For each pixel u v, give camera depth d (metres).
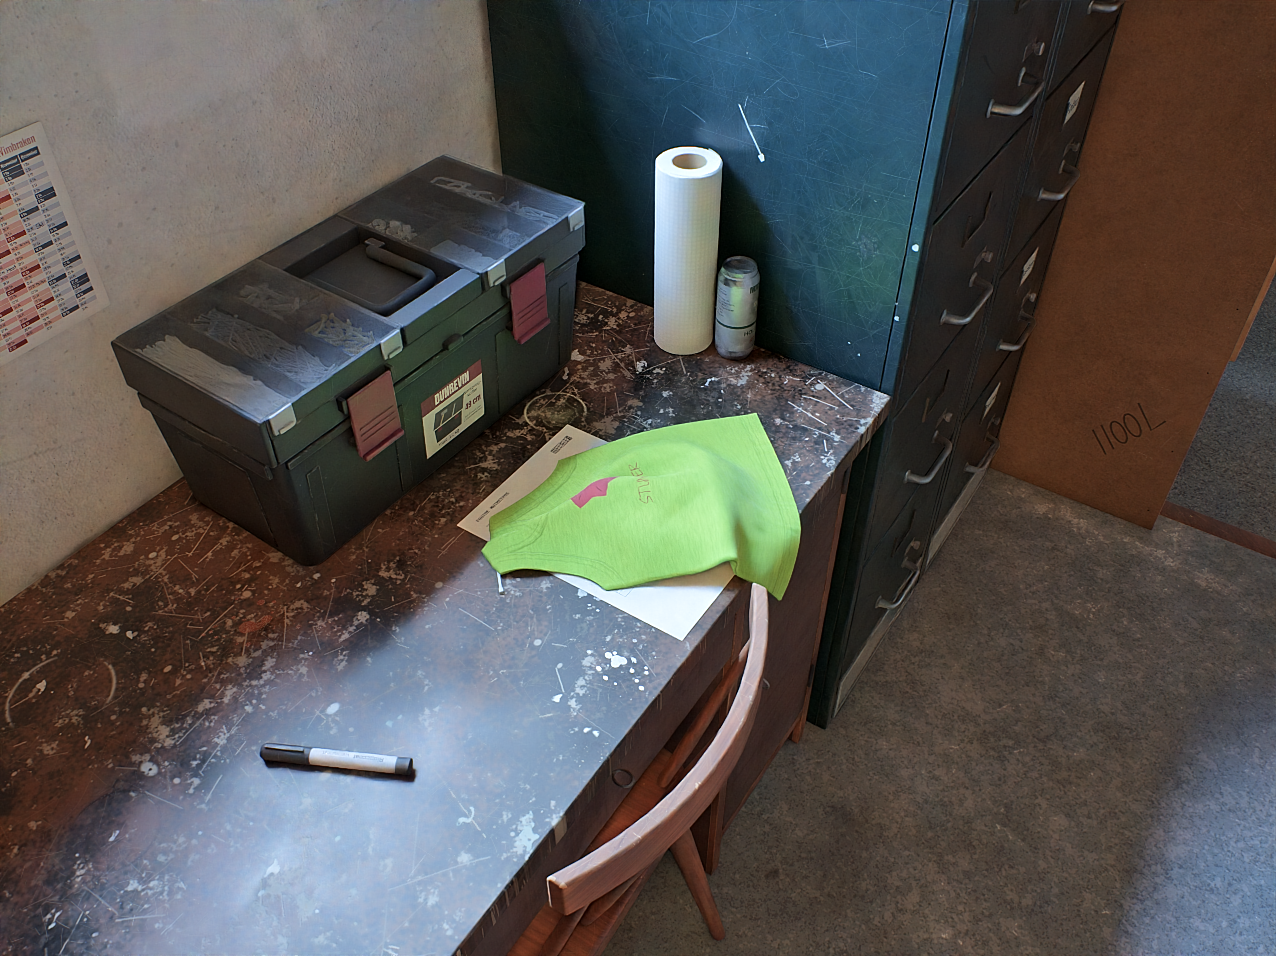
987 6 1.106
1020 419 2.293
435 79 1.398
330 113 1.272
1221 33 1.670
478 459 1.299
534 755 1.001
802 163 1.272
